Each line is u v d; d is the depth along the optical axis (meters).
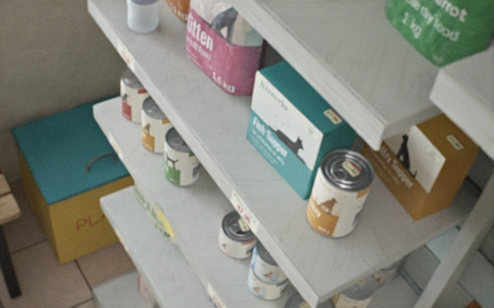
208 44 1.075
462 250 1.023
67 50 2.089
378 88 0.661
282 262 0.911
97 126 2.175
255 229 0.951
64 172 2.019
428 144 0.885
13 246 2.243
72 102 2.257
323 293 0.858
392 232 0.943
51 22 1.977
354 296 1.145
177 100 1.089
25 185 2.275
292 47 0.715
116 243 2.309
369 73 0.677
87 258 2.249
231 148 1.025
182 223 1.286
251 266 1.158
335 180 0.859
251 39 1.009
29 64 2.038
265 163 1.011
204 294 1.567
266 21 0.743
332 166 0.877
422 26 0.700
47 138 2.111
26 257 2.219
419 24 0.703
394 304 1.206
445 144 0.881
